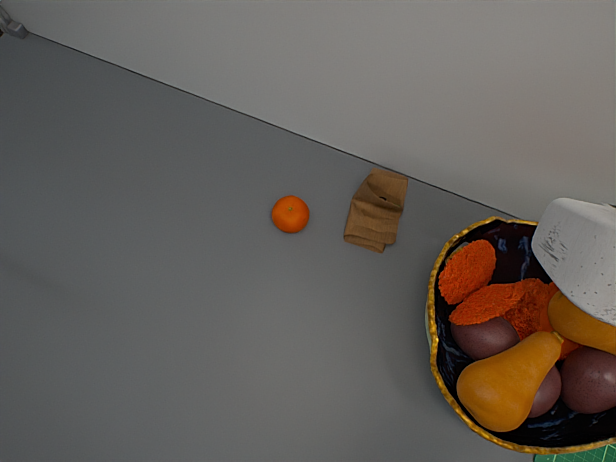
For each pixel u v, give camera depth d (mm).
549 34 314
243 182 576
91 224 552
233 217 557
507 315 465
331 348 495
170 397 474
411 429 464
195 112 619
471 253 459
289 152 595
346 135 555
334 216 558
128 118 614
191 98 628
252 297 517
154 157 590
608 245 185
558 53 325
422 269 532
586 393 389
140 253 537
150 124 611
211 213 559
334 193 571
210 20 463
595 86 337
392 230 531
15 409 468
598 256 189
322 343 497
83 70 647
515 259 500
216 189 572
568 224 211
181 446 456
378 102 468
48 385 478
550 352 380
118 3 506
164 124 611
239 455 453
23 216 555
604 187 437
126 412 468
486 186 525
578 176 439
